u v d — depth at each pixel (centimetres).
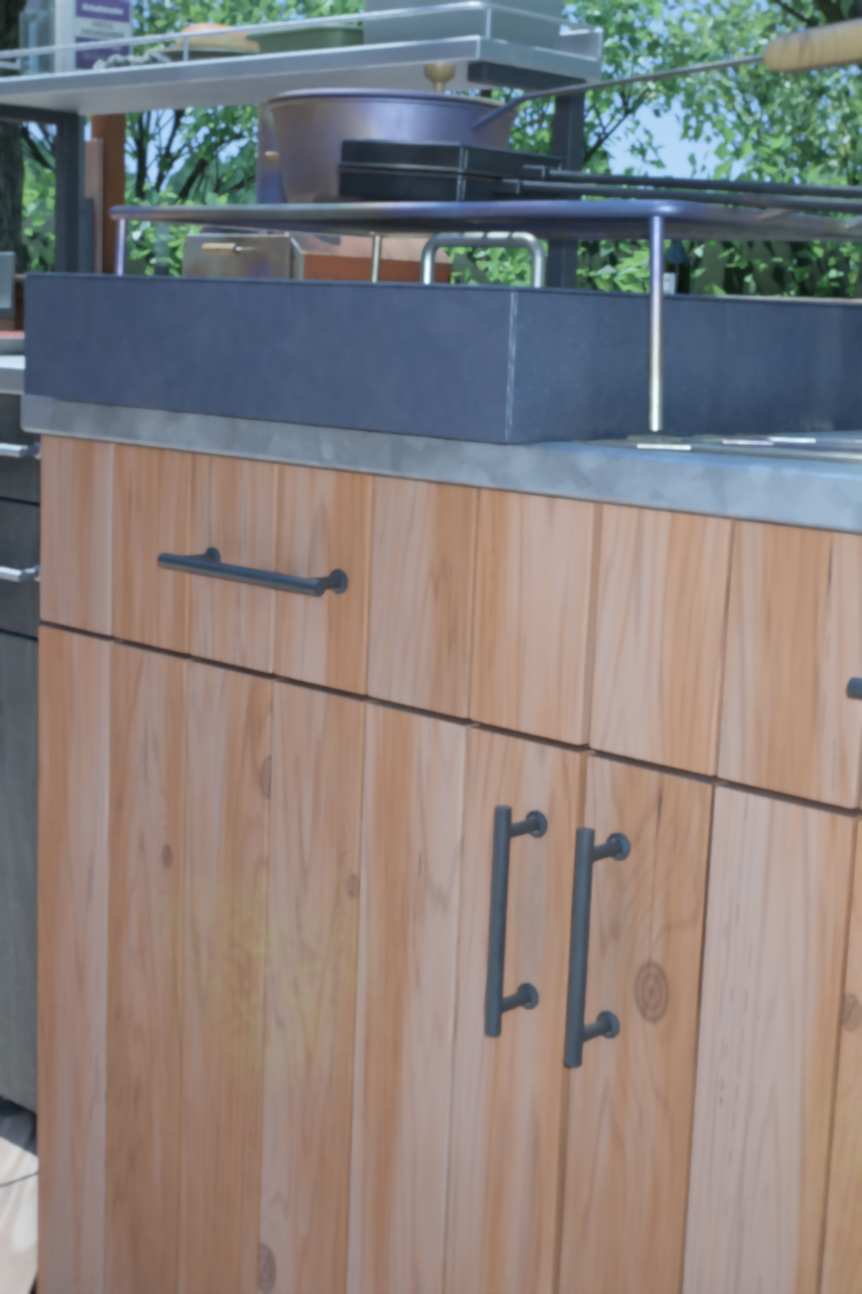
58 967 153.3
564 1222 118.4
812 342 132.4
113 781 145.8
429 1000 124.6
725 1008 108.3
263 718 133.1
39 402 145.5
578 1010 111.2
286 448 127.0
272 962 135.0
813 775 102.9
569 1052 111.8
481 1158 122.8
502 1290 122.6
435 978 124.0
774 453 104.9
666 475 106.0
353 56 196.2
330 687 128.6
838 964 102.9
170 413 134.9
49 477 147.7
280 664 131.5
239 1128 139.4
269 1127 137.1
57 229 257.9
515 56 188.6
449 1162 125.3
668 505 106.2
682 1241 112.4
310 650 129.3
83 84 227.0
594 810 113.5
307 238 460.6
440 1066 124.5
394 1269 129.5
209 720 137.2
